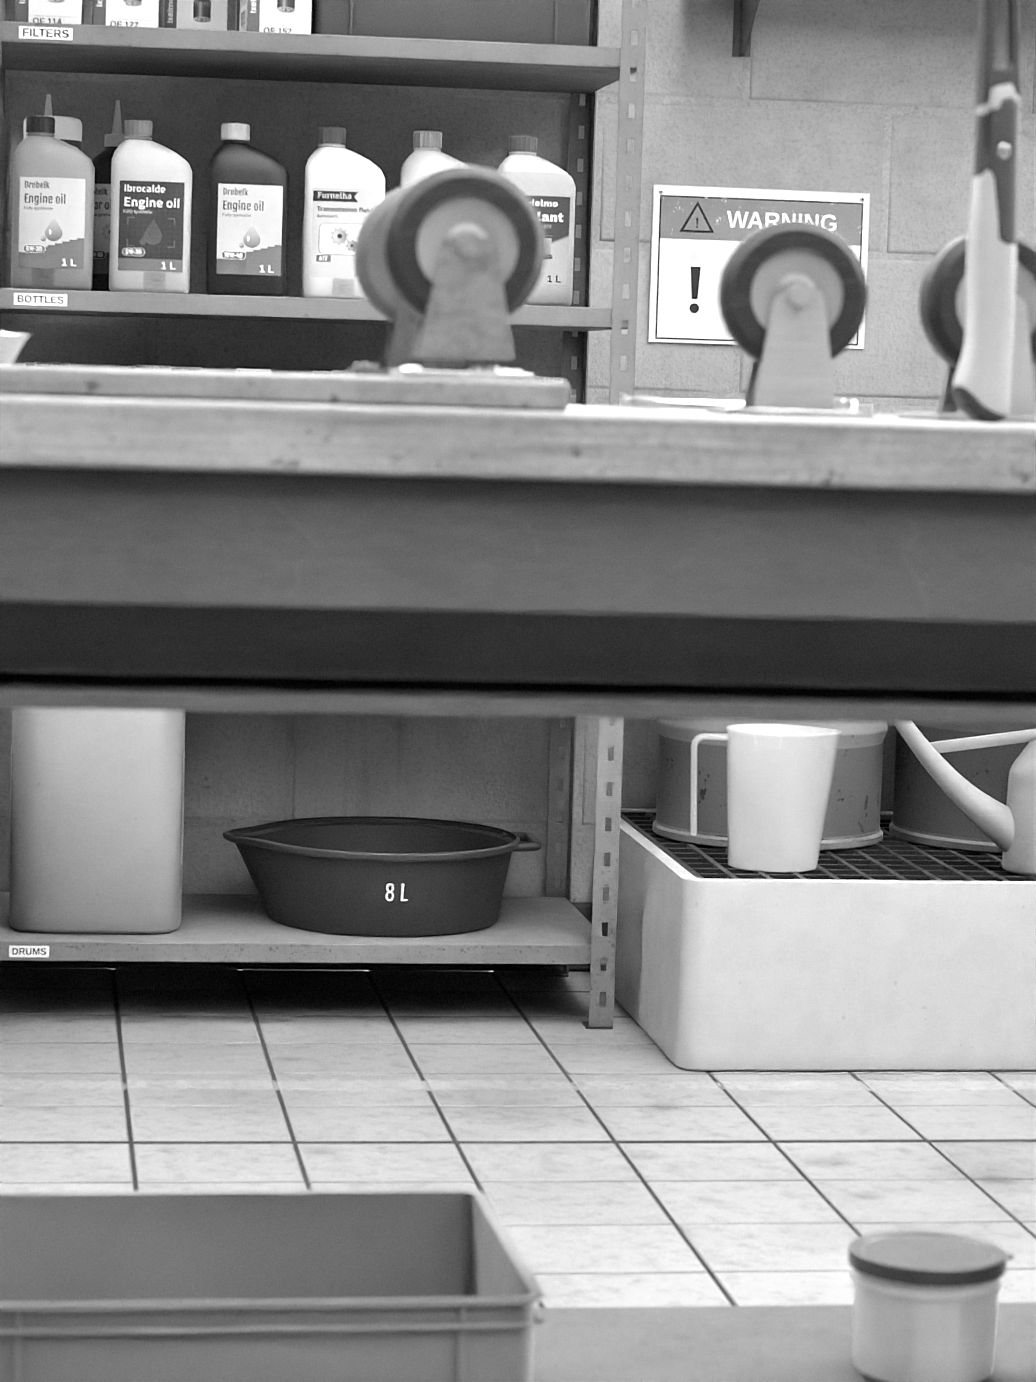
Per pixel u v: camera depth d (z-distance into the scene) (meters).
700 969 4.481
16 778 4.712
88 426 1.934
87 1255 2.437
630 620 2.067
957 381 2.145
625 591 2.008
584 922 4.962
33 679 2.061
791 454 1.994
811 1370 2.460
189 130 5.028
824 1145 4.084
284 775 5.143
